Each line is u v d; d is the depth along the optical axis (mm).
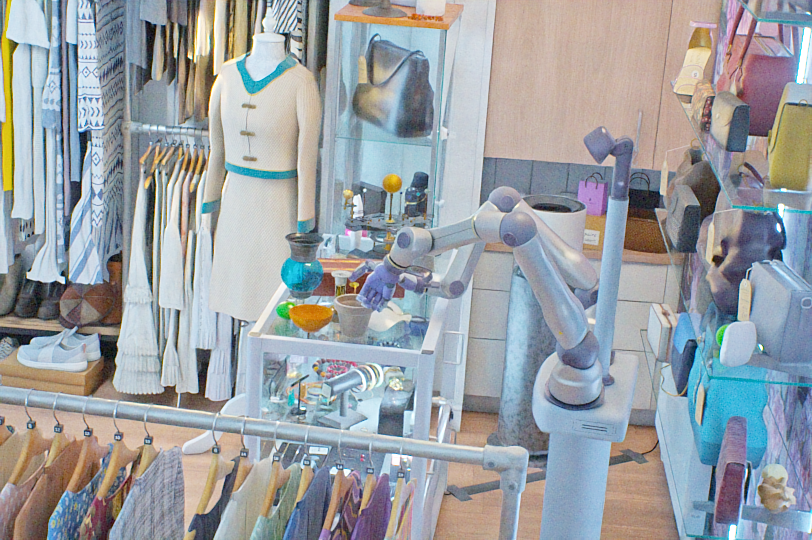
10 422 5673
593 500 4316
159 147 5746
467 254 4364
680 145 5448
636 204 5899
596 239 5732
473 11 5340
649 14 5308
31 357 5876
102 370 6059
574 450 4257
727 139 3293
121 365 5796
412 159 5524
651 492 5449
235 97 5098
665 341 4009
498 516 5204
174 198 5585
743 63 3467
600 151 4018
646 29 5326
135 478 2938
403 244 4001
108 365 6246
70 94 5454
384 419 4271
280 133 5080
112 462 2978
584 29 5340
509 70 5403
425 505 4459
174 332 5750
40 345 5903
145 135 6066
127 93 5679
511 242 3867
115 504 3005
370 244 5093
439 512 5205
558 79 5402
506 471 2861
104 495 2937
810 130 2973
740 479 3127
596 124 5444
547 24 5343
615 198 4077
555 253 4373
